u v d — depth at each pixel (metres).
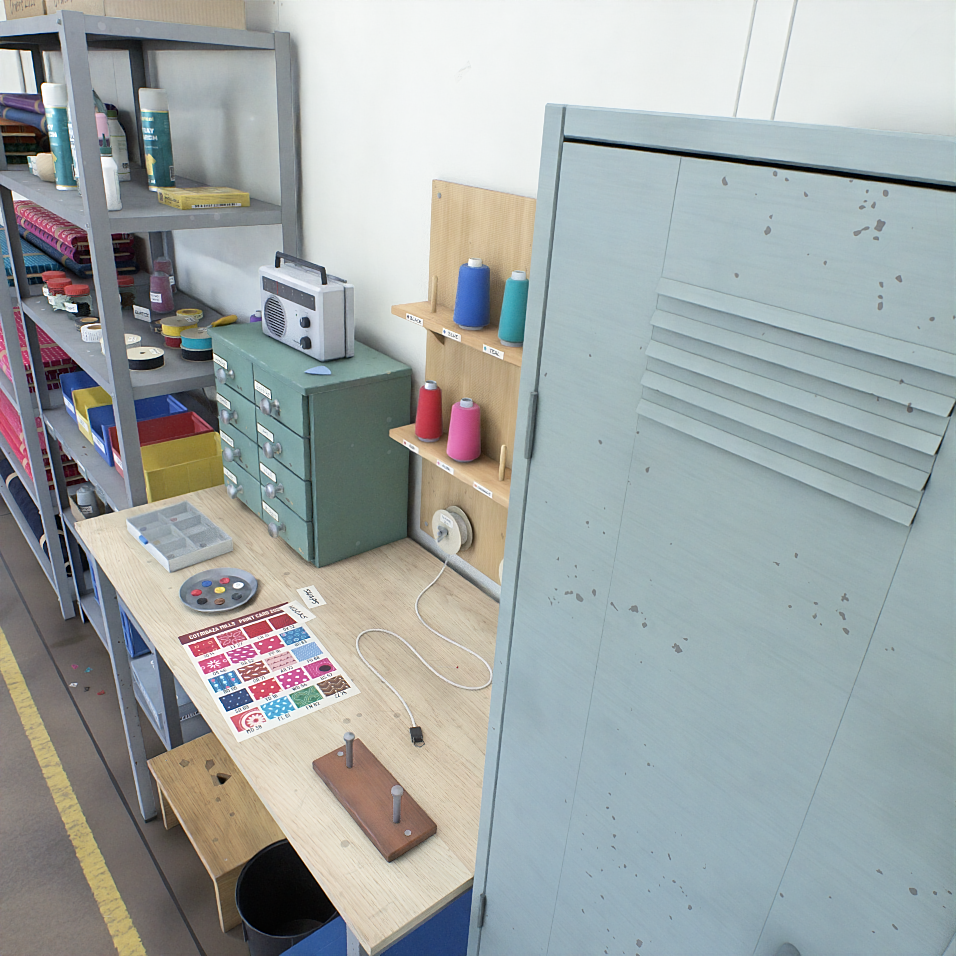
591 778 0.719
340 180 1.645
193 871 1.937
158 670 2.011
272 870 1.746
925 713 0.455
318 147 1.680
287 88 1.658
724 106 0.948
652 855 0.678
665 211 0.510
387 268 1.590
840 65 0.833
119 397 1.679
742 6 0.899
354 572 1.597
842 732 0.502
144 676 2.328
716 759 0.593
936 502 0.422
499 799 0.855
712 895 0.632
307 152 1.720
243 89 1.878
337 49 1.539
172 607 1.451
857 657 0.481
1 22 1.700
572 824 0.760
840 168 0.419
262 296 1.639
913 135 0.388
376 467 1.599
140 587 1.500
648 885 0.692
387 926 0.922
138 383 1.716
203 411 2.516
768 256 0.463
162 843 2.002
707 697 0.585
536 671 0.744
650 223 0.521
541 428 0.655
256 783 1.100
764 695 0.543
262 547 1.659
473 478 1.372
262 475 1.669
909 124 0.796
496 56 1.217
